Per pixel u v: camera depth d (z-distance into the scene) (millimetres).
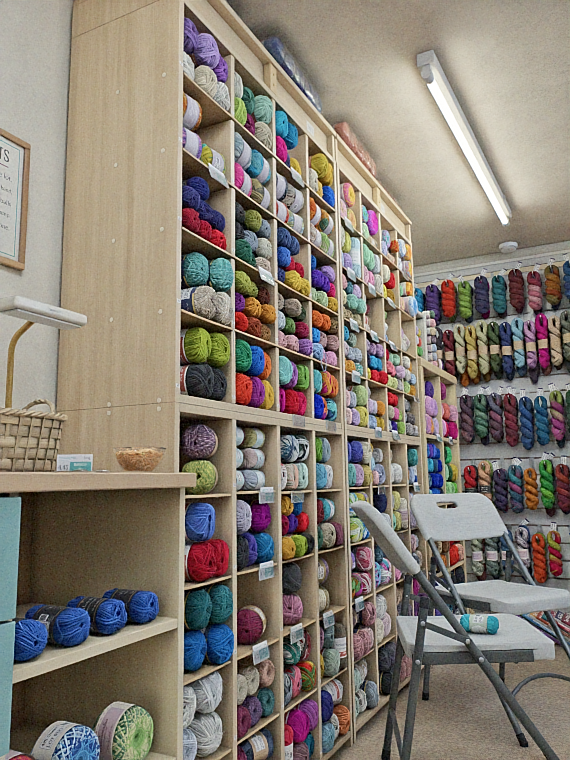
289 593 1956
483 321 4017
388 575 2619
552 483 3735
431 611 2585
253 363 1777
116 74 1682
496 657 1706
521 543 3728
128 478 1160
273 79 2060
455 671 2963
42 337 1616
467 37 2133
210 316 1601
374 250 2856
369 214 2815
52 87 1720
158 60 1618
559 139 2790
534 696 2611
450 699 2591
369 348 2681
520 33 2118
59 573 1465
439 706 2513
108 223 1624
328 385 2228
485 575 3896
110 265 1602
